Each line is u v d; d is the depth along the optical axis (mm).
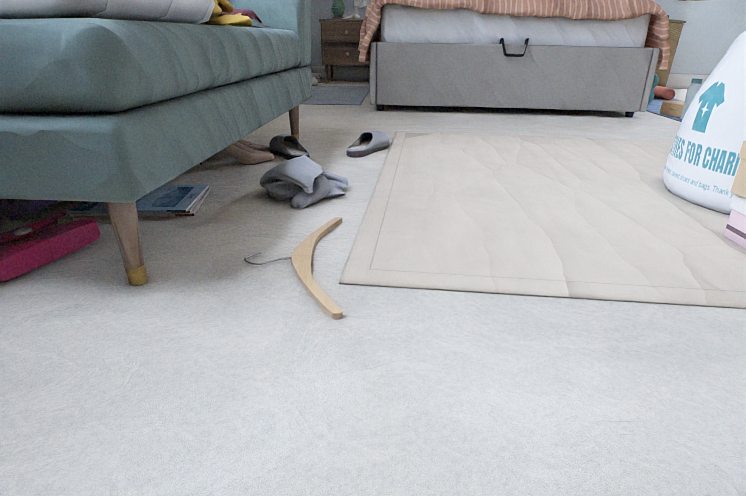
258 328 710
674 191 1313
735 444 510
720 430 529
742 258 939
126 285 826
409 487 460
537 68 2613
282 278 857
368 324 723
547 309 768
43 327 703
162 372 614
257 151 1645
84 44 614
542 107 2699
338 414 550
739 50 1141
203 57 897
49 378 598
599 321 737
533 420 543
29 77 634
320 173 1229
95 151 668
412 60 2646
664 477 471
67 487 453
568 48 2558
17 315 732
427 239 1010
